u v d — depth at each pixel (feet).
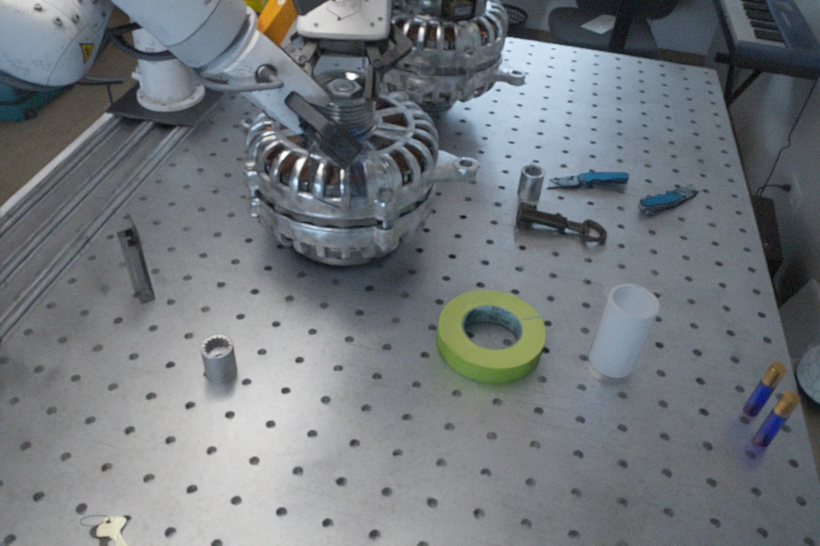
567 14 9.656
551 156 4.184
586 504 2.464
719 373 2.961
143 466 2.478
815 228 6.879
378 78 2.466
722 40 11.124
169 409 2.669
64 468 2.451
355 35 2.436
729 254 3.577
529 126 4.438
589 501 2.474
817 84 7.475
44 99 9.847
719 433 2.725
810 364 4.604
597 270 3.422
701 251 3.582
